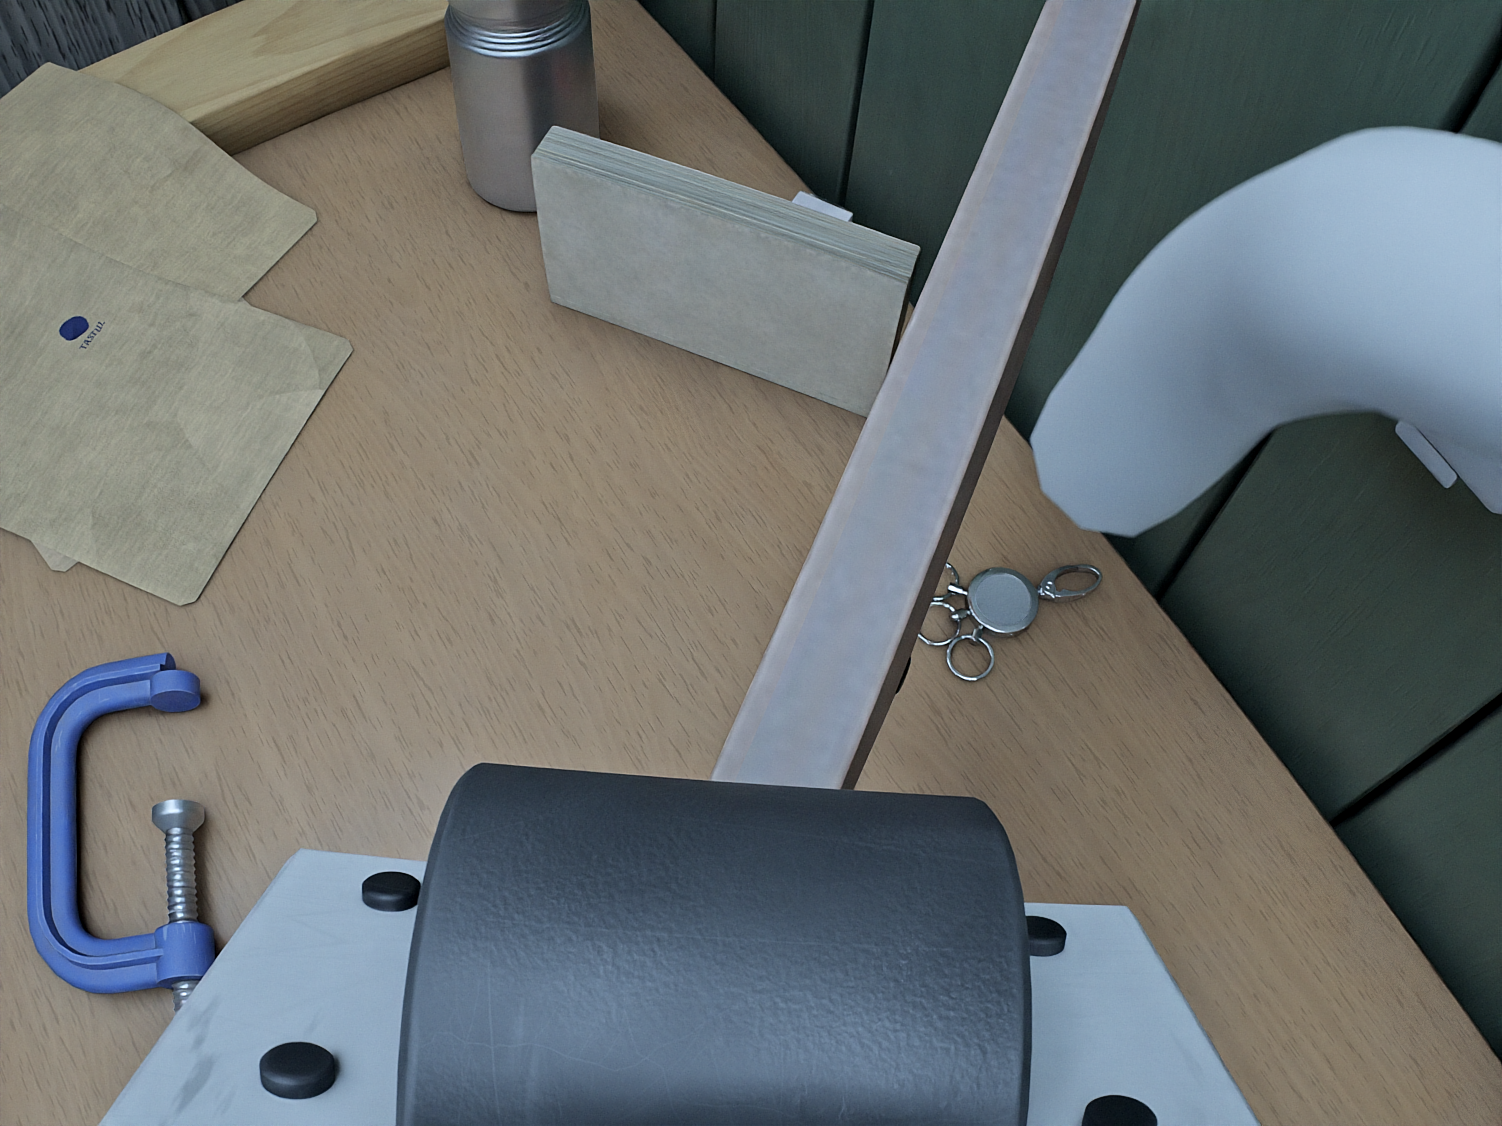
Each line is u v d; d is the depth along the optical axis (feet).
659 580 1.910
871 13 1.945
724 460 2.011
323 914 0.402
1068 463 0.164
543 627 1.868
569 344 2.106
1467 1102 1.573
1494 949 1.589
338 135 2.326
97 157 2.119
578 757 1.778
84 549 1.887
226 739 1.767
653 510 1.965
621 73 2.423
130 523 1.914
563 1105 0.294
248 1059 0.319
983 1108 0.296
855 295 1.806
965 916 0.319
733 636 1.872
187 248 2.175
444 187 2.266
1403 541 1.450
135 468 1.960
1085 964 0.408
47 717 1.697
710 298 1.949
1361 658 1.613
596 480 1.986
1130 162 1.576
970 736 1.813
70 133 2.122
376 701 1.804
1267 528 1.676
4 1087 1.517
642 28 2.490
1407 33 1.111
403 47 2.319
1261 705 1.868
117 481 1.948
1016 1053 0.300
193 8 2.543
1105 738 1.818
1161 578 1.975
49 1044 1.550
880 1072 0.298
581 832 0.333
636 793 0.354
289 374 2.052
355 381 2.059
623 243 1.919
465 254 2.191
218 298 2.116
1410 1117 1.565
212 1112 0.295
